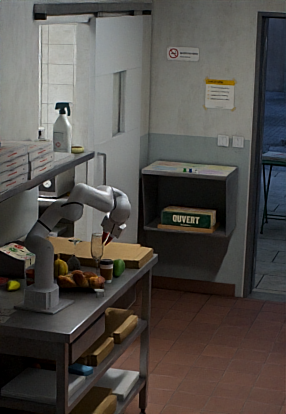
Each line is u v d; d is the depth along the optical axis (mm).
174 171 6760
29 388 4129
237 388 5670
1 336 4050
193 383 5731
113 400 4751
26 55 4835
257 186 7177
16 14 4648
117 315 4990
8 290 4345
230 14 6717
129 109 6457
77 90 5924
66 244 4999
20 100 4839
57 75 7231
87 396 4774
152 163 7049
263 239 9082
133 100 6520
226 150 7033
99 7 5604
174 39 6890
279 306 7162
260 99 6947
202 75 6913
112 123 6313
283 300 7298
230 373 5892
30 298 4110
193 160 7129
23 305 4146
